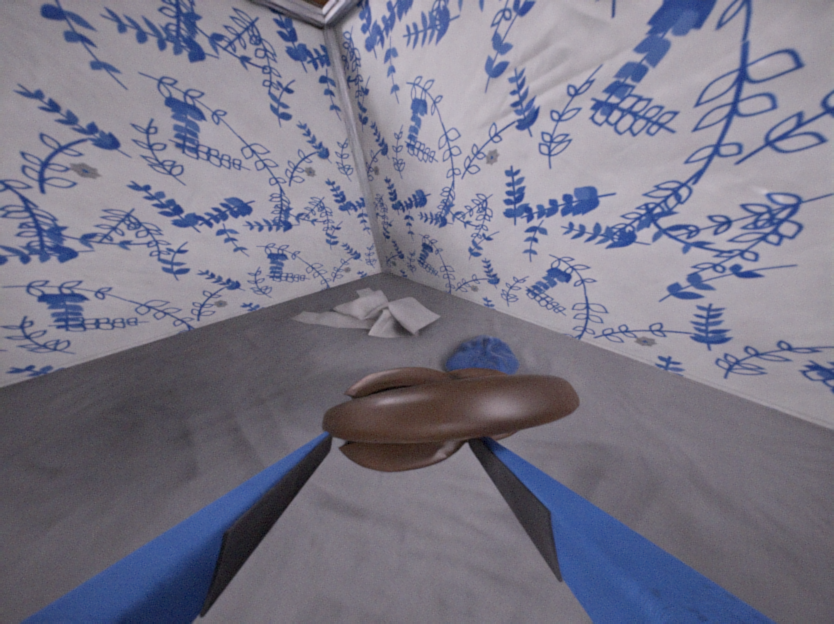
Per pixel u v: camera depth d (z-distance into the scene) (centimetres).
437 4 30.9
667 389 34.2
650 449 26.8
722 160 22.6
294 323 54.8
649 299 33.5
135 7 30.8
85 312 41.5
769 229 23.0
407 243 67.0
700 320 30.9
